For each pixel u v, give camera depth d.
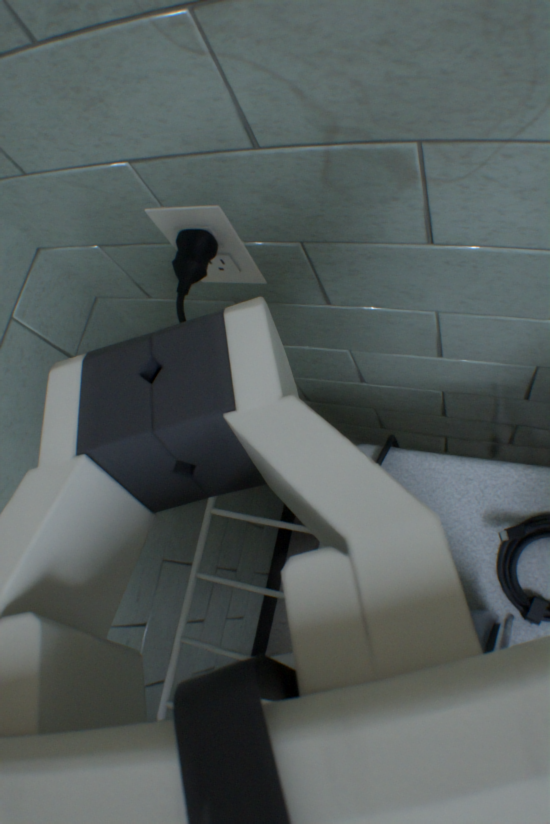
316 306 0.520
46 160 0.375
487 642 0.282
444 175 0.313
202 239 0.420
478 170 0.301
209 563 0.967
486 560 0.439
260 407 0.055
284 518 1.327
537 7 0.197
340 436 0.050
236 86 0.280
